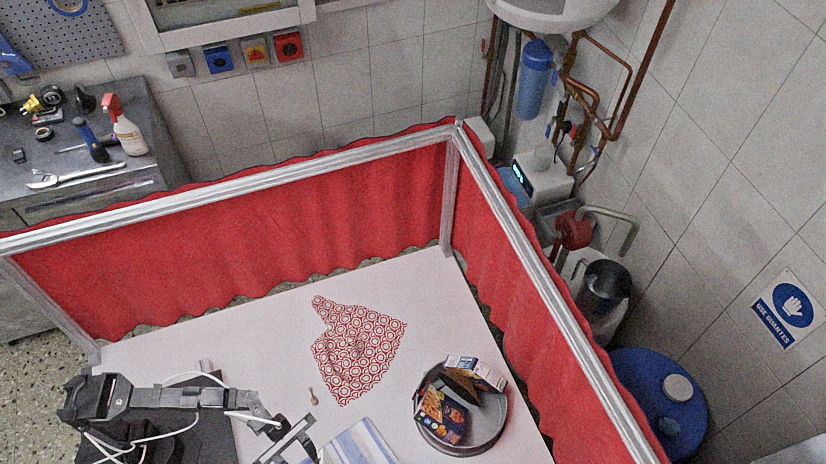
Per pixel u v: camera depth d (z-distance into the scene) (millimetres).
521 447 1617
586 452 1422
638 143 1960
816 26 1269
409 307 1867
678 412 1848
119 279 1613
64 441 2347
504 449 1613
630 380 1908
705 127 1653
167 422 1601
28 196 1920
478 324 1833
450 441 1538
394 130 2970
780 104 1404
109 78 2233
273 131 2706
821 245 1405
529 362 1634
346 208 1690
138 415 1622
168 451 1486
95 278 1586
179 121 2489
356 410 1675
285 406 1682
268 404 1686
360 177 1638
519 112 2426
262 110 2593
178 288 1717
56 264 1474
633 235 1685
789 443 1687
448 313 1855
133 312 1769
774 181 1482
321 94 2633
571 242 1743
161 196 1432
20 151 2014
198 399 1227
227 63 2270
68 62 2104
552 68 2358
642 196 2020
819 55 1280
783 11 1333
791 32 1328
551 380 1503
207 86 2403
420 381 1648
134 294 1676
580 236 1716
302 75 2519
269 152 2798
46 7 1938
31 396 2453
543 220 2346
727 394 1884
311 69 2510
